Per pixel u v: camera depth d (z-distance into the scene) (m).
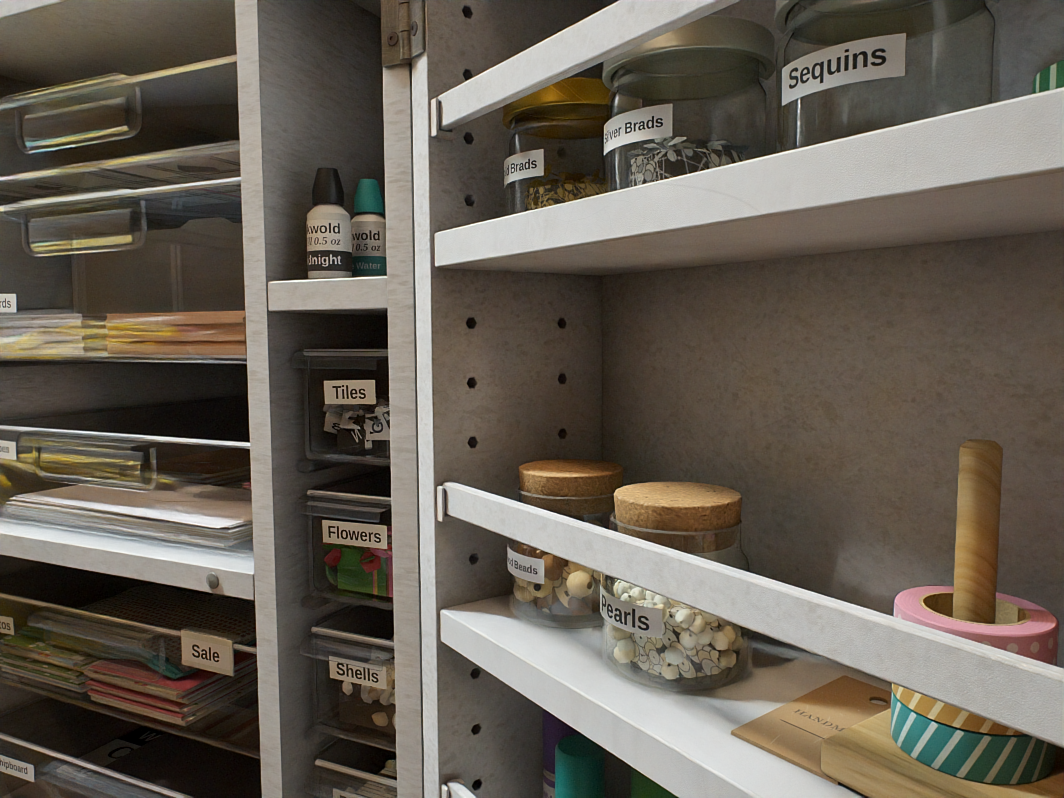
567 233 0.318
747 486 0.393
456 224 0.419
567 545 0.332
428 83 0.405
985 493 0.244
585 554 0.322
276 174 0.483
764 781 0.260
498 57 0.427
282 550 0.496
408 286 0.432
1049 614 0.247
